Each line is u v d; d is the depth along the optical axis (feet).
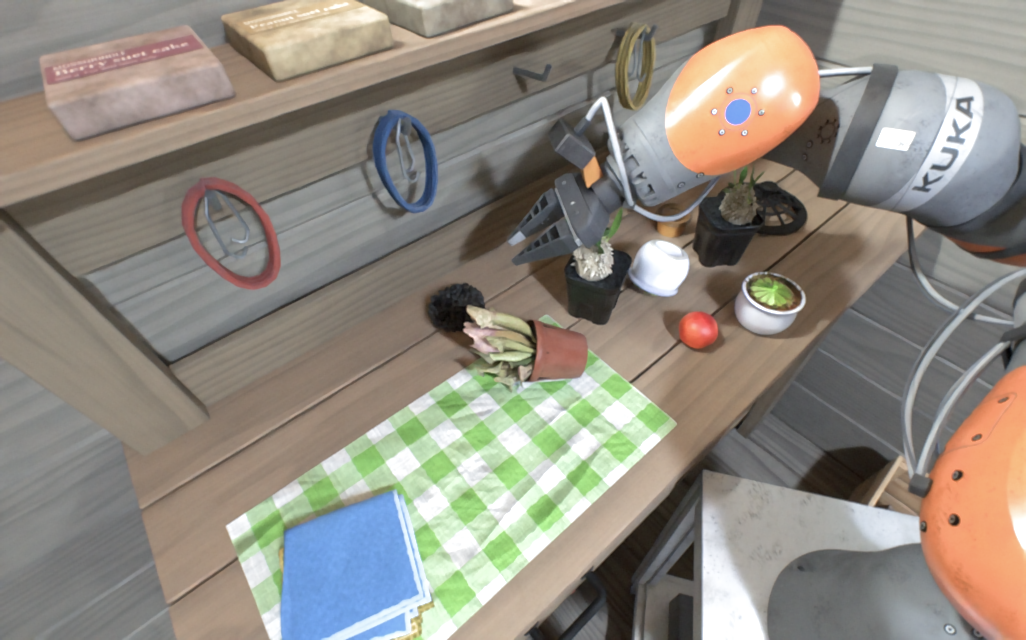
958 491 1.072
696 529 2.334
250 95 1.249
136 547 2.650
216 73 1.182
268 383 2.303
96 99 1.077
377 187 2.318
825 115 1.676
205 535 1.838
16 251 1.386
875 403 4.200
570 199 1.837
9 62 1.323
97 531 2.419
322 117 1.792
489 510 1.864
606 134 3.242
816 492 4.650
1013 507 0.967
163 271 1.903
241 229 2.008
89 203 1.484
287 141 1.760
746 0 2.997
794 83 1.443
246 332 2.135
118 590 2.751
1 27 1.278
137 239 1.628
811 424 4.891
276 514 1.880
